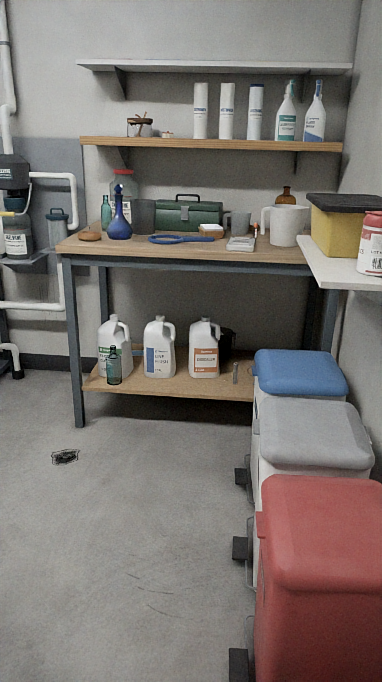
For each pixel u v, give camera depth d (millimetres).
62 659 1355
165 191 2525
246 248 1999
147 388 2343
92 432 2381
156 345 2373
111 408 2593
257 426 1485
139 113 2395
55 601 1521
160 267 2070
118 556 1689
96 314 2825
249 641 1416
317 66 2034
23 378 2882
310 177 2436
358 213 1343
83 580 1595
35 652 1371
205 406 2635
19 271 2754
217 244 2132
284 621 1011
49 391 2746
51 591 1554
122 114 2403
